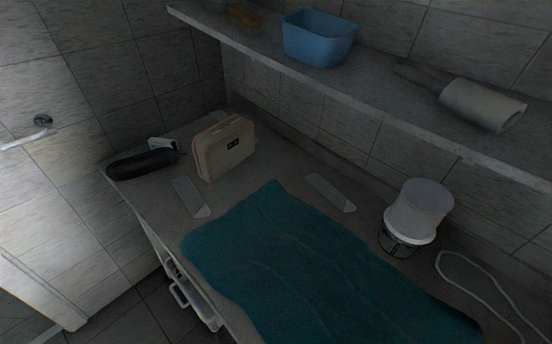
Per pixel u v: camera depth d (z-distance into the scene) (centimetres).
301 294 69.3
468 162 69.0
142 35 94.5
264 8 89.9
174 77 109.2
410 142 76.9
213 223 82.2
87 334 142.8
